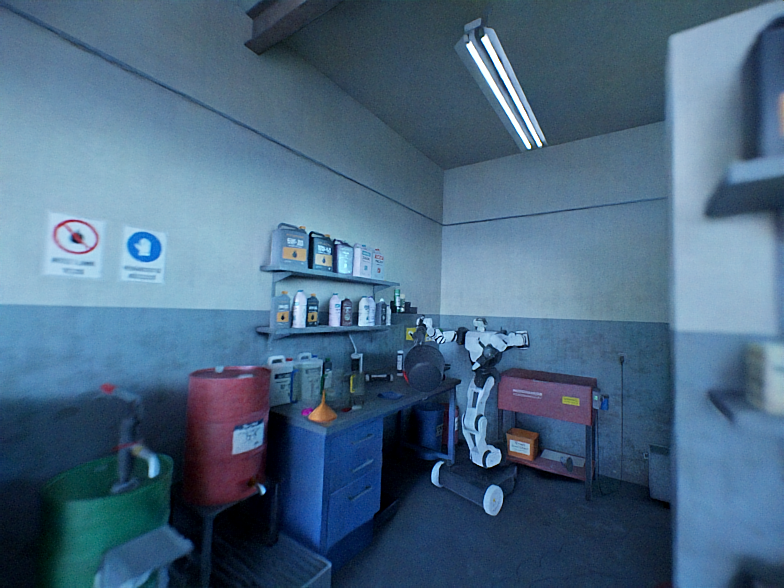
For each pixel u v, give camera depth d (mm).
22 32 1391
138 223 1715
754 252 720
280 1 2082
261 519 2143
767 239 710
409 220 3830
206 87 1996
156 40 1786
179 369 1867
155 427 1771
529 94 2930
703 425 746
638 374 3233
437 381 2558
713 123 770
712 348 746
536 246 3826
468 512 2640
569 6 2087
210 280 2008
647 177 3295
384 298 3431
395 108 3196
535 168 3888
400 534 2353
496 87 2367
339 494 1944
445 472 2910
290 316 2480
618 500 2886
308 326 2422
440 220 4459
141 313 1723
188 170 1911
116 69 1645
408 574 1997
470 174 4331
